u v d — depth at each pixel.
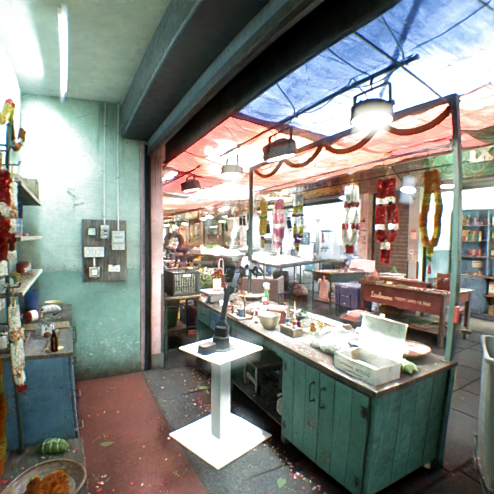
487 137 3.437
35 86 2.772
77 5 1.771
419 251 6.040
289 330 2.461
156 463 2.055
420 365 1.896
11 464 1.586
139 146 3.447
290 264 7.643
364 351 1.947
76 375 3.248
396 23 1.772
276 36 1.542
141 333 3.541
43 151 3.019
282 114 3.236
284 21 1.239
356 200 2.671
